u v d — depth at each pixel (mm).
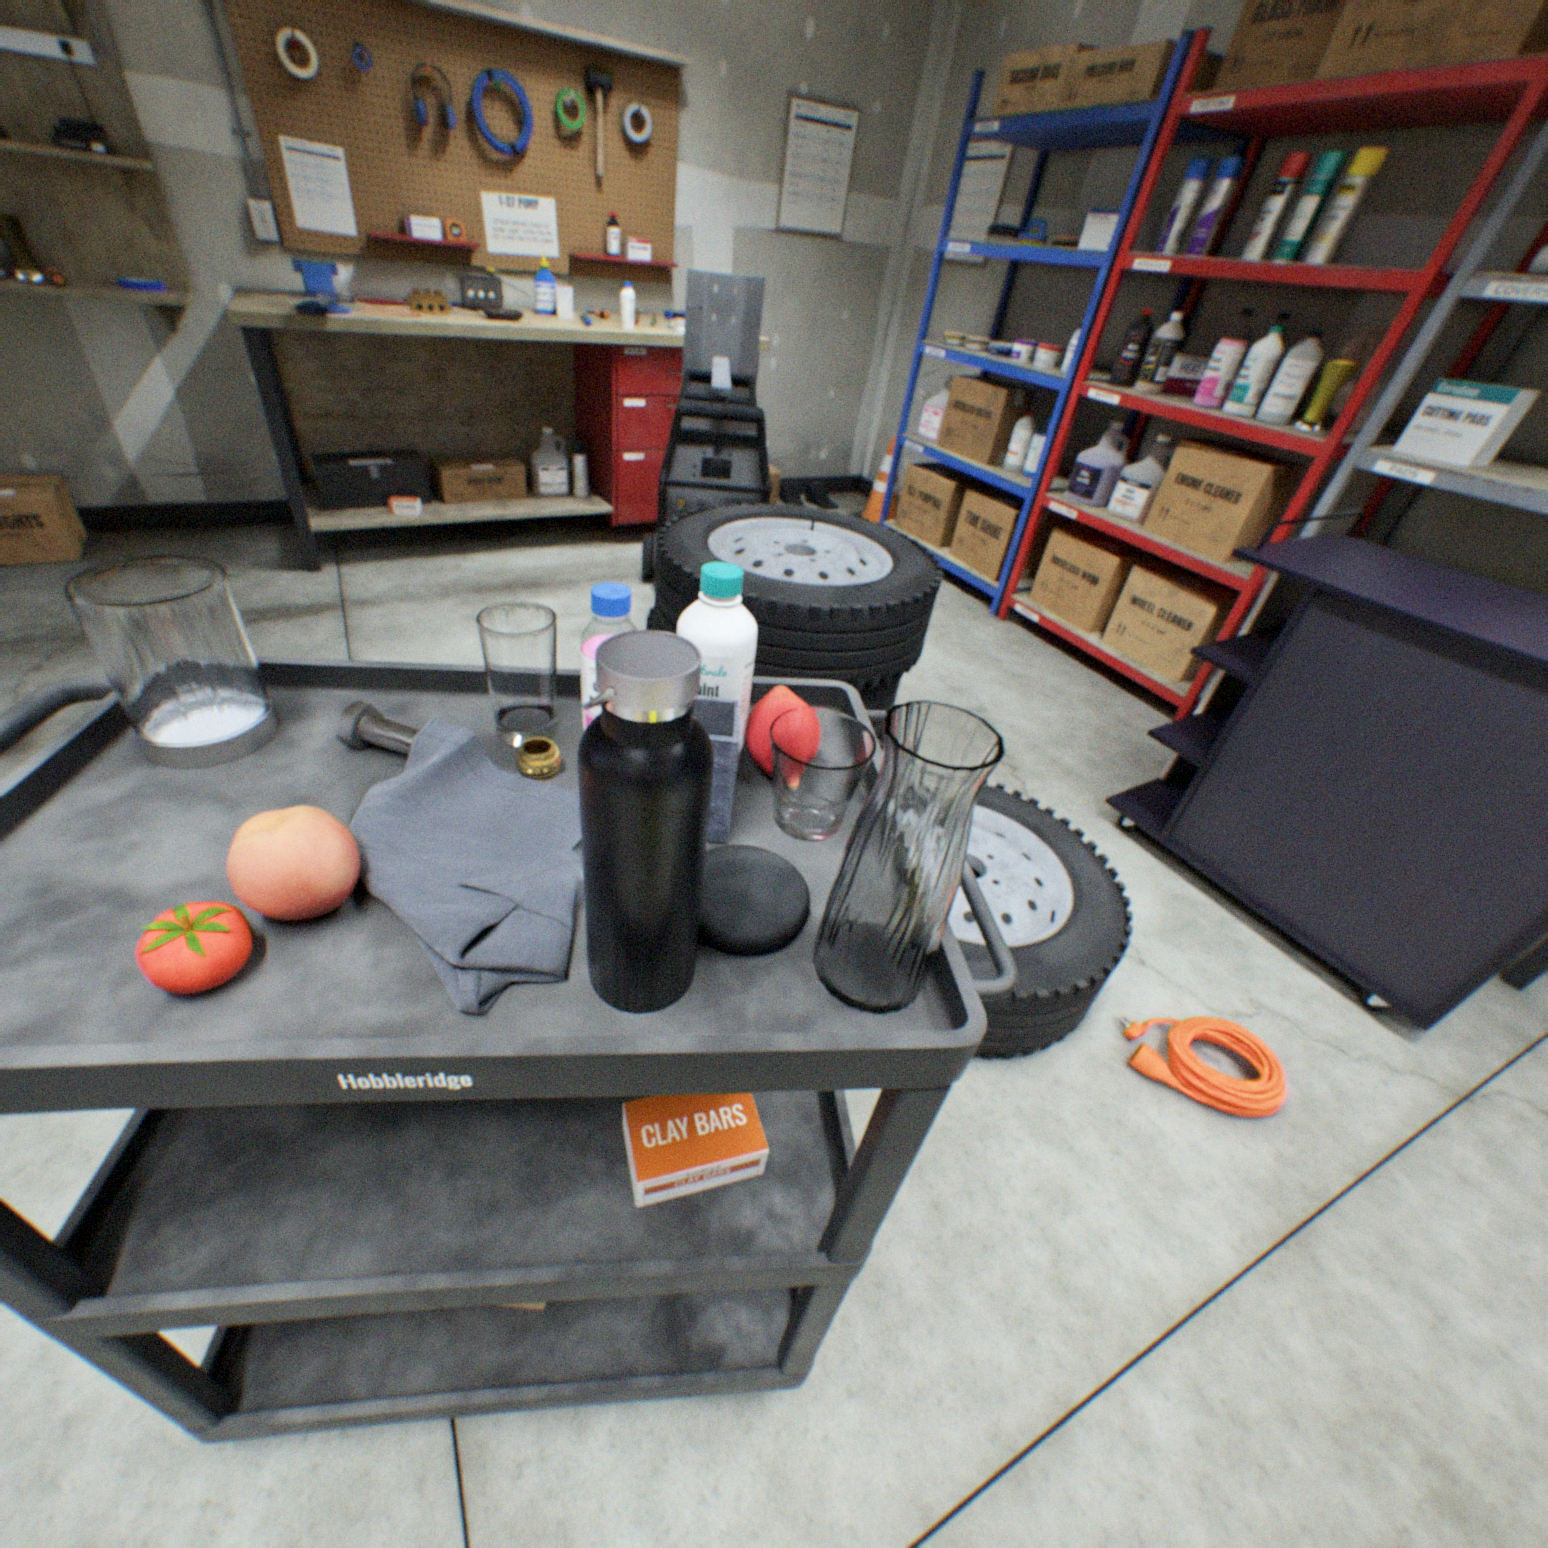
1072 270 2997
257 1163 687
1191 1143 1301
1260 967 1660
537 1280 609
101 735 615
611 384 2977
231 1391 816
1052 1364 1019
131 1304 573
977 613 3170
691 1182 690
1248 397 2190
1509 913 1343
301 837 459
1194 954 1672
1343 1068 1464
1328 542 1706
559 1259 648
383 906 514
